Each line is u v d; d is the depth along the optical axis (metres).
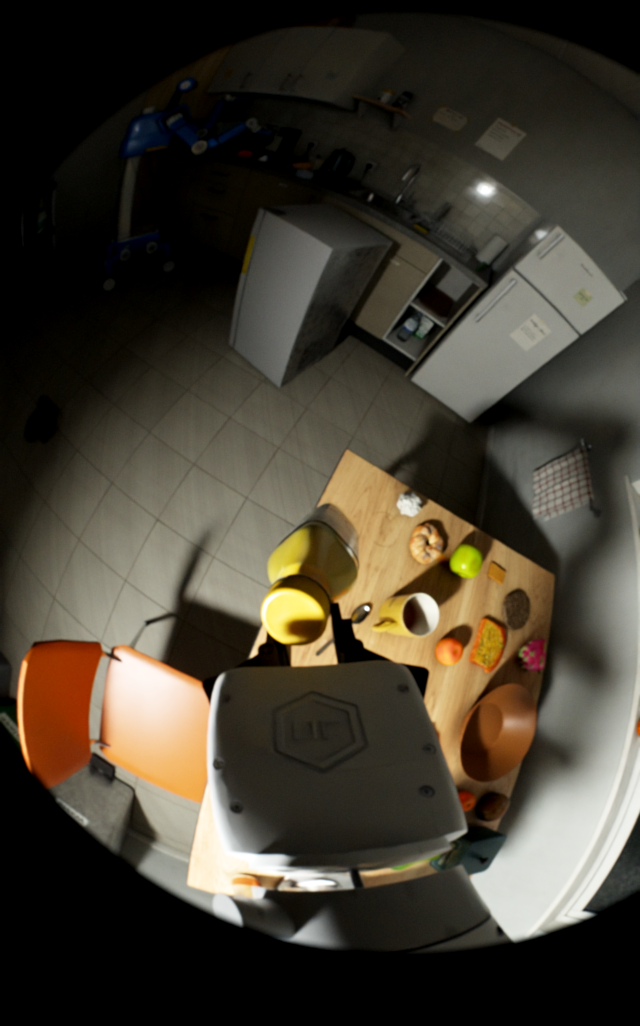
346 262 0.978
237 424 1.285
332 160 1.052
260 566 1.112
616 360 1.302
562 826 0.344
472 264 1.396
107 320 0.968
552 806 0.435
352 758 0.074
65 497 0.673
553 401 1.716
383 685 0.115
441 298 1.854
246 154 0.812
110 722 0.290
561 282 1.162
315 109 0.775
